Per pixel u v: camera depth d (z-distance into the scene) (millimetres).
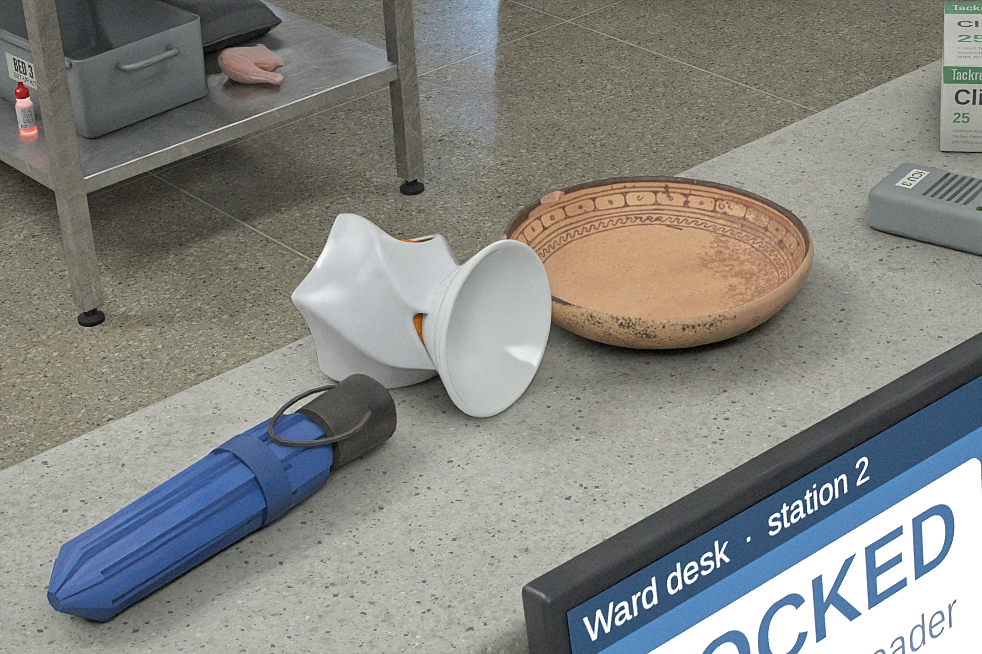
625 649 1075
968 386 1207
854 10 4880
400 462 1285
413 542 1212
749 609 1131
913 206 1483
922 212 1480
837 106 1705
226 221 4106
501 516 1229
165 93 3877
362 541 1215
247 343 3685
